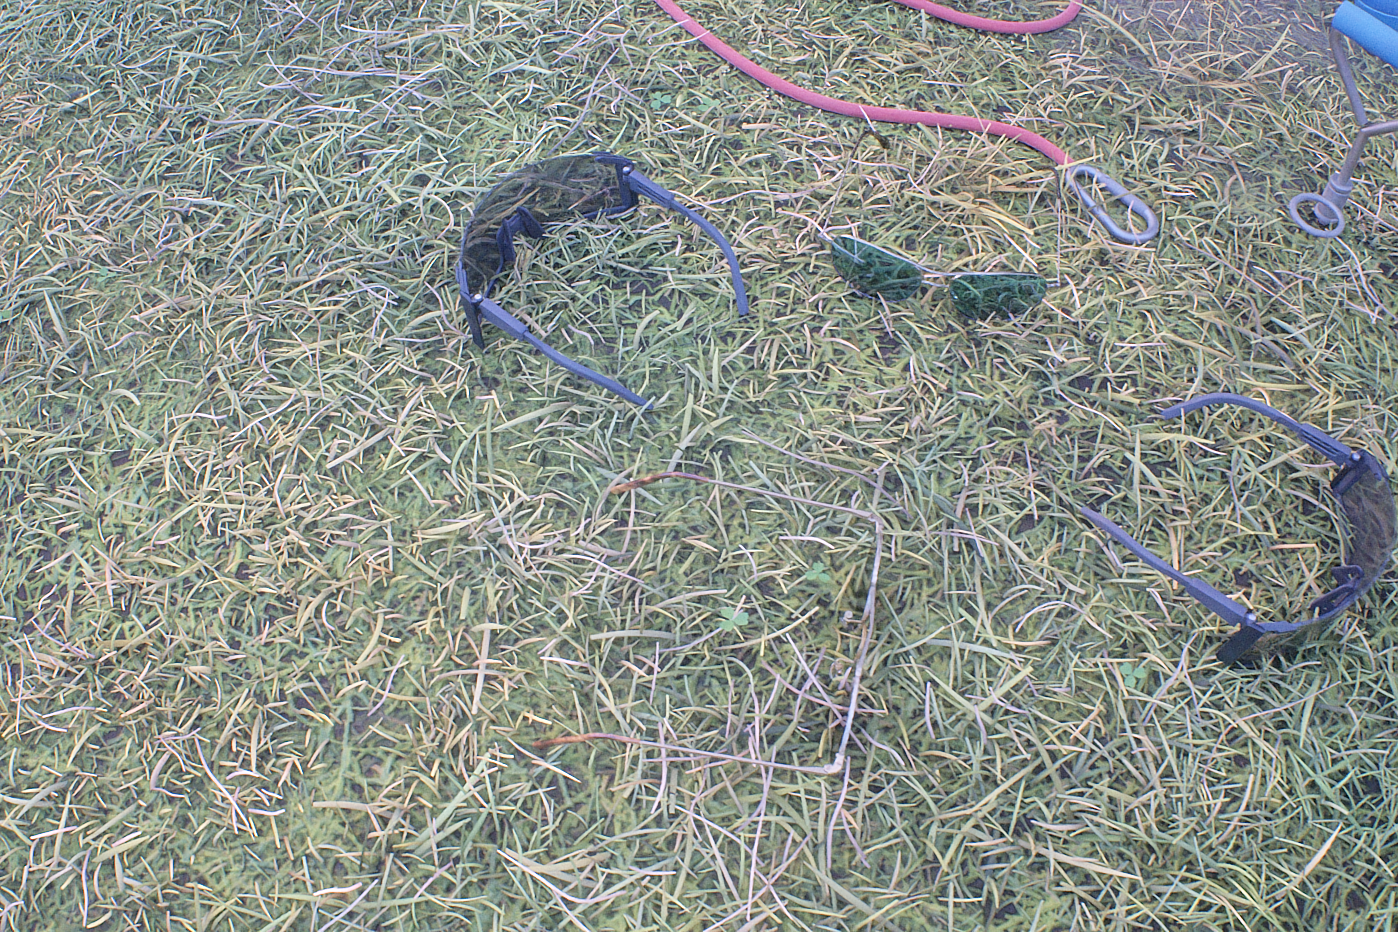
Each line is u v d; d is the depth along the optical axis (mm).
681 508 643
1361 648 606
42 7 921
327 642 614
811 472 667
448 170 807
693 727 589
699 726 584
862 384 704
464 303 688
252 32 904
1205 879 525
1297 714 580
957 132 827
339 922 533
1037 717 589
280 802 565
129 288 753
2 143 838
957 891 540
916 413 693
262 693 597
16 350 725
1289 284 751
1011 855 551
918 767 576
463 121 835
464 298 683
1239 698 592
